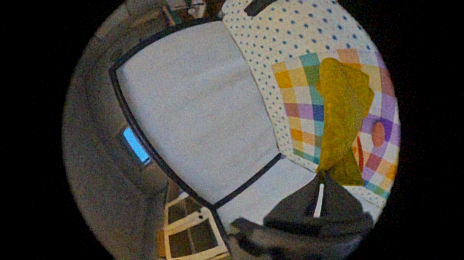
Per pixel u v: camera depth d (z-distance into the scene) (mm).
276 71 359
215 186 565
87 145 538
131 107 303
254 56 395
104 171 843
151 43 248
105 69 660
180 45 318
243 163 607
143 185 1575
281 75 352
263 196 532
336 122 90
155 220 1065
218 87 451
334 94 106
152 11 477
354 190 189
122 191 1089
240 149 568
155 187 1706
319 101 269
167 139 408
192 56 363
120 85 245
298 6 80
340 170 81
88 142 582
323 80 145
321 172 70
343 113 87
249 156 614
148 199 1634
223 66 430
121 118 1178
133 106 307
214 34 357
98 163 747
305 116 365
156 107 357
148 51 263
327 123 102
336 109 96
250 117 558
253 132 584
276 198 477
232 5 215
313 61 201
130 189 1344
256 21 236
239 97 501
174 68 347
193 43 339
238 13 245
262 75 441
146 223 1009
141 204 1380
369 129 108
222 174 566
